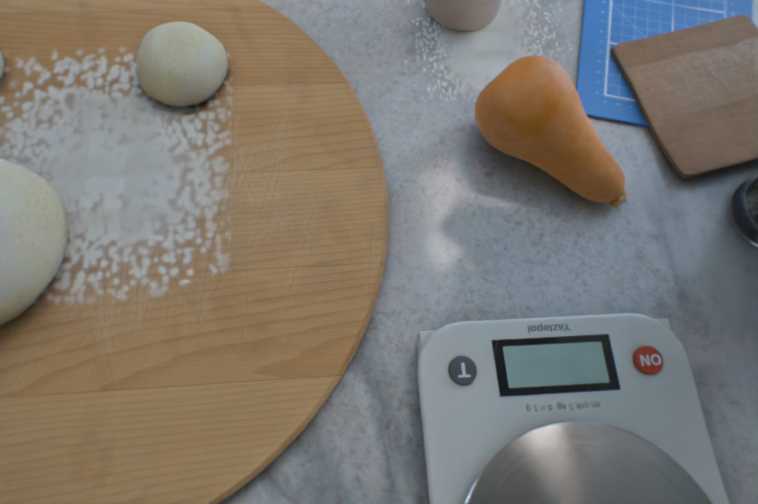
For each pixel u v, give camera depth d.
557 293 0.368
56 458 0.310
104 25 0.412
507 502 0.295
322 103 0.395
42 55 0.401
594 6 0.449
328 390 0.328
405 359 0.350
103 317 0.338
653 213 0.390
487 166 0.399
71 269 0.347
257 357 0.332
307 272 0.351
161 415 0.319
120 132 0.381
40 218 0.322
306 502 0.320
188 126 0.384
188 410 0.321
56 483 0.306
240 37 0.412
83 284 0.344
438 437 0.312
